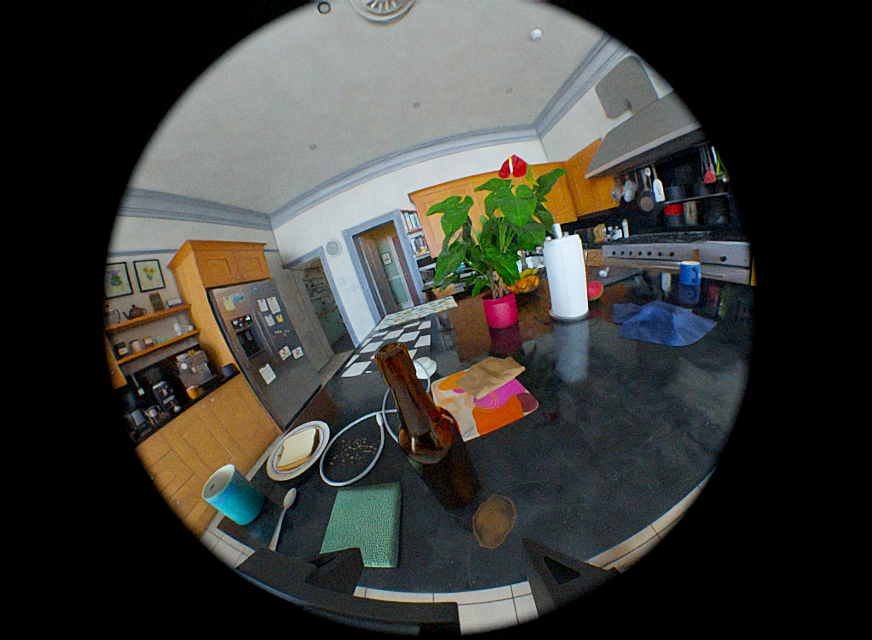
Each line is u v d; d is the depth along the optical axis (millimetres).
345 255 3011
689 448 95
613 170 1396
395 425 373
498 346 565
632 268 703
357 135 1768
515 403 330
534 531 123
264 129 1069
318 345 3335
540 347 477
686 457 90
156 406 680
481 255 596
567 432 228
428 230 2593
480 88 1402
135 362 604
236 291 1465
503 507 164
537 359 434
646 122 680
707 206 708
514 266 514
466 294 1423
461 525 156
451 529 154
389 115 1601
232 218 1948
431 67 1054
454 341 705
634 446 150
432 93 1403
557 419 258
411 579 101
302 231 2890
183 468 533
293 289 3038
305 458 289
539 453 217
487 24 623
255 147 1203
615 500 109
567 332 489
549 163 2231
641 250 1184
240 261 1634
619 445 165
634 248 1257
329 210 2808
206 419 878
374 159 2403
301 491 230
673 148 659
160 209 883
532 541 53
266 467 285
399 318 1345
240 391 1295
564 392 304
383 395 498
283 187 2107
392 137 2029
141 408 543
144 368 670
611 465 148
